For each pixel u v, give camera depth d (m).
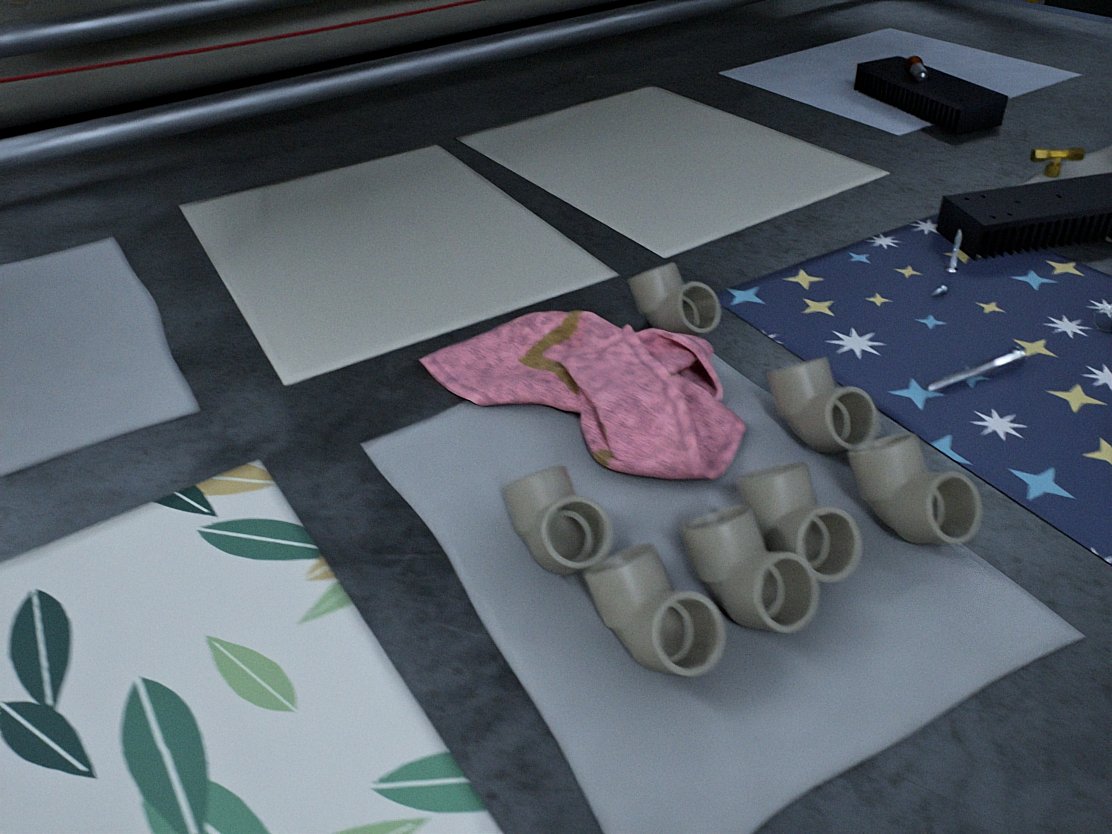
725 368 0.704
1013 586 0.514
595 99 1.239
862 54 1.341
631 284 0.737
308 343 0.766
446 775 0.439
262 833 0.420
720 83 1.269
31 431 0.685
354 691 0.481
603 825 0.414
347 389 0.710
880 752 0.437
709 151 1.066
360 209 0.984
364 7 1.373
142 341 0.783
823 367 0.607
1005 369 0.684
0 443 0.674
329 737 0.459
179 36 1.263
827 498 0.580
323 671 0.492
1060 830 0.402
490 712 0.467
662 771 0.434
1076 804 0.412
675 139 1.103
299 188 1.040
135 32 1.178
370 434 0.661
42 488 0.631
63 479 0.638
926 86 1.103
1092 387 0.660
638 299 0.735
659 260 0.855
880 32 1.430
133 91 1.266
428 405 0.687
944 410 0.648
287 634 0.514
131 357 0.763
